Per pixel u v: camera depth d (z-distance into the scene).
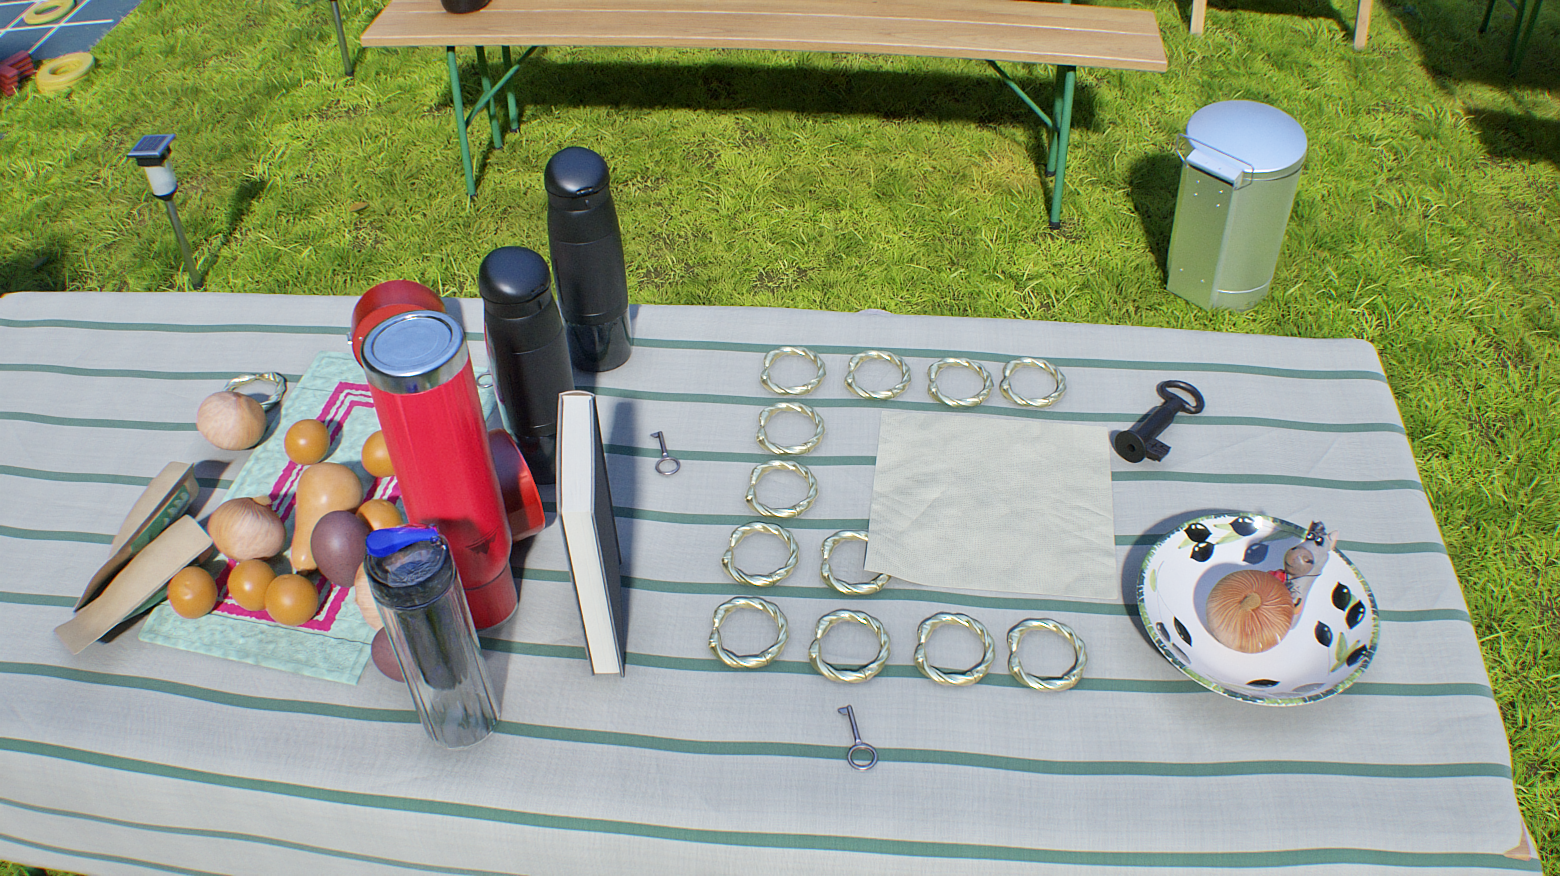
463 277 2.926
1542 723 1.963
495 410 1.437
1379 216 3.032
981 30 2.781
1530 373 2.609
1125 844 1.025
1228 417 1.405
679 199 3.125
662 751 1.109
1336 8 3.922
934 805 1.059
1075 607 1.216
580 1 2.941
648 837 1.055
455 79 2.950
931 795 1.067
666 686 1.160
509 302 1.189
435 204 3.149
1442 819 1.021
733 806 1.062
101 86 3.778
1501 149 3.323
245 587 1.187
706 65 3.659
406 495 1.083
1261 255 2.667
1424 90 3.566
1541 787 1.869
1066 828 1.037
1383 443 1.362
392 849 1.104
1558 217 3.048
